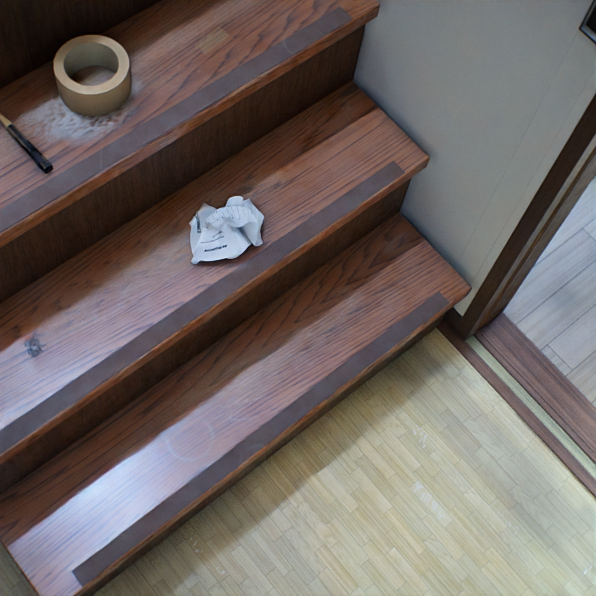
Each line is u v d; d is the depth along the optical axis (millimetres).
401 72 1685
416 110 1715
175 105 1467
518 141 1536
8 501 1628
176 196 1656
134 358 1520
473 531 1894
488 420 1996
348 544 1863
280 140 1723
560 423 2003
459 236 1841
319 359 1786
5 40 1384
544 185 1543
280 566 1835
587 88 1347
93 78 1478
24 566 1585
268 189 1677
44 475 1652
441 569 1857
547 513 1921
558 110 1420
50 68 1480
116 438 1690
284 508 1883
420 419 1985
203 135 1573
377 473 1929
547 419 2007
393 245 1903
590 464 1972
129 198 1566
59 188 1388
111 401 1649
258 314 1815
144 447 1687
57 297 1557
